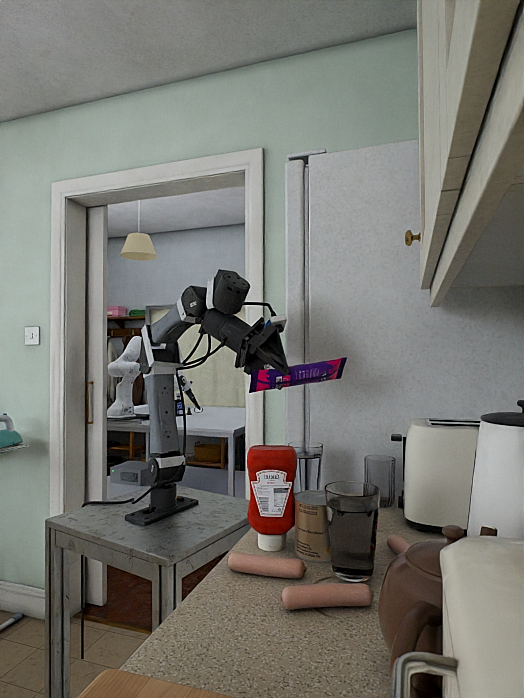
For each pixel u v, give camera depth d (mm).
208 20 1562
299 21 1567
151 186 1950
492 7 200
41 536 2106
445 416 1014
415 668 199
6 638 1930
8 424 1943
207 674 433
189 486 3525
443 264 633
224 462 4386
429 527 786
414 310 1038
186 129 1889
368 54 1650
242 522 1042
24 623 2043
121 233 5041
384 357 1058
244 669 440
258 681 423
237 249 4710
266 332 852
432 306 959
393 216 1056
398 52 1615
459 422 855
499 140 254
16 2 1475
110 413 3049
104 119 2025
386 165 1063
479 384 992
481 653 191
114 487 3495
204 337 4229
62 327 2067
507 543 302
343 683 420
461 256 506
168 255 4974
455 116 293
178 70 1832
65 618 1043
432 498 785
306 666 444
